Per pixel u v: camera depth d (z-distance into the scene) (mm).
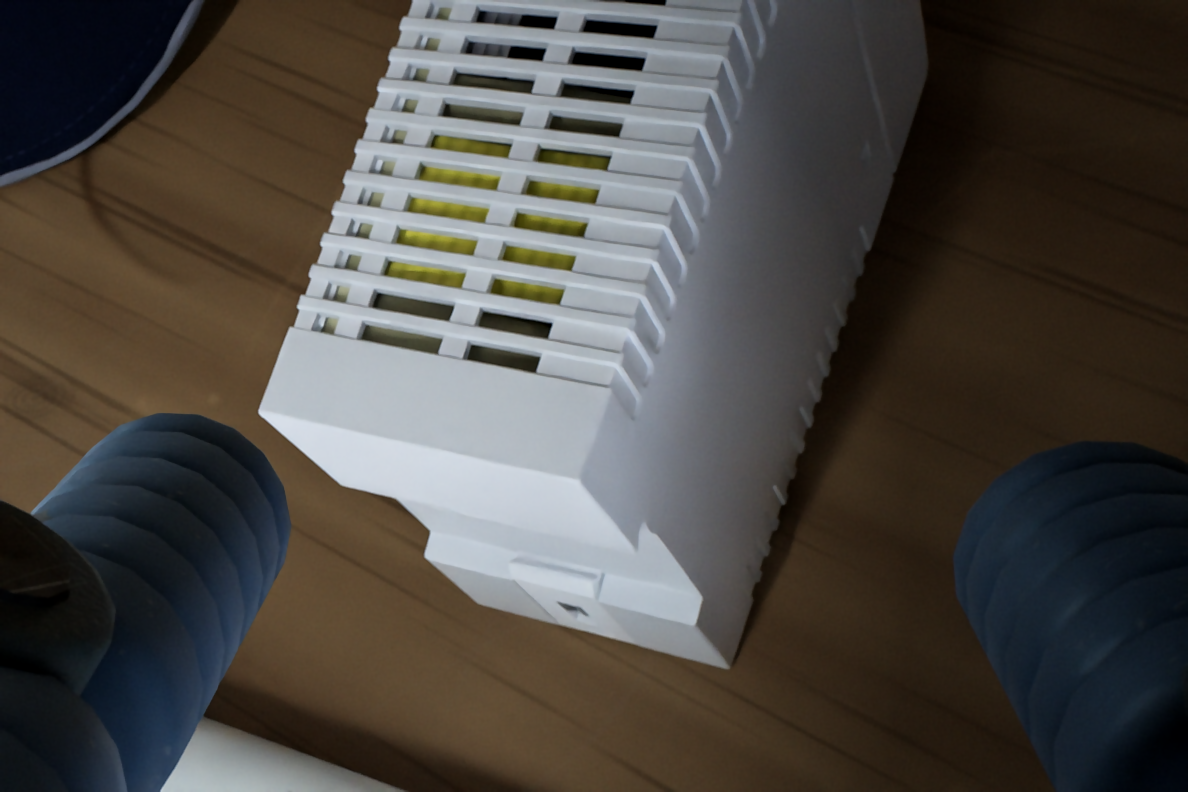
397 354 223
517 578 273
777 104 234
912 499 278
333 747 310
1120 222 275
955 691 268
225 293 343
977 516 120
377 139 233
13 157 366
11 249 369
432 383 220
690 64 216
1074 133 282
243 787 297
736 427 254
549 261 221
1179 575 98
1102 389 270
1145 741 90
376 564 315
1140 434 266
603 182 217
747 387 253
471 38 231
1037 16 289
